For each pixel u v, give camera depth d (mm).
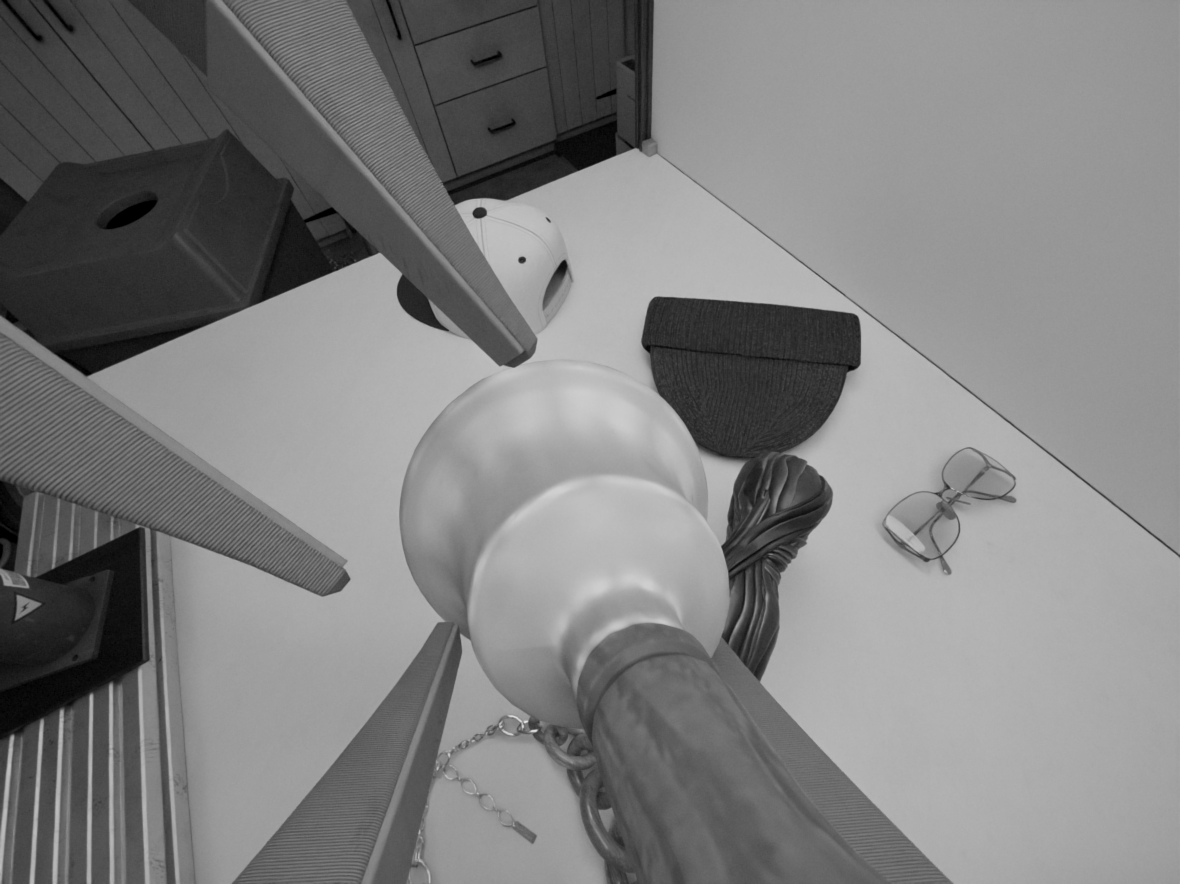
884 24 395
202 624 439
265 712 394
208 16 58
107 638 392
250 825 354
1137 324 342
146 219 1000
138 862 315
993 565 396
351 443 529
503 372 114
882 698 356
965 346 466
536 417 102
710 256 628
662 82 676
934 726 344
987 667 359
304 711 392
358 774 68
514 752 362
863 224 503
